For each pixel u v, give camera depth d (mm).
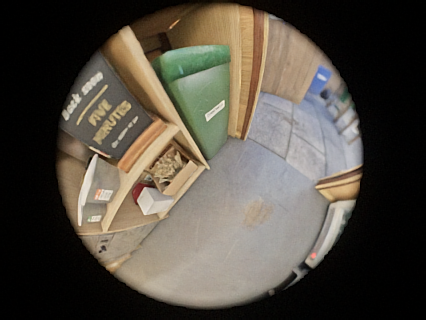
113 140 128
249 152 670
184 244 417
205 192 596
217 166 674
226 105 408
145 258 329
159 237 456
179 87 174
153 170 482
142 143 190
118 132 132
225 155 705
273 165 568
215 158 712
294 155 549
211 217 499
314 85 770
